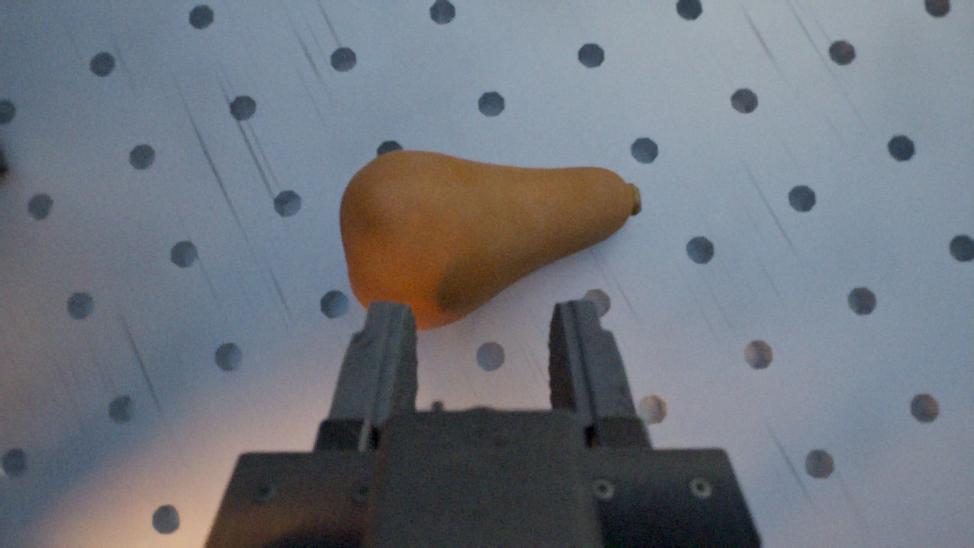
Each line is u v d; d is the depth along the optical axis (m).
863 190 0.244
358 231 0.187
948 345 0.235
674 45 0.254
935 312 0.237
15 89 0.258
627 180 0.246
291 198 0.261
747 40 0.253
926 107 0.247
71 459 0.237
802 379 0.234
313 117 0.253
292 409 0.238
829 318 0.237
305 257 0.246
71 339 0.244
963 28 0.252
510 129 0.251
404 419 0.086
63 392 0.241
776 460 0.231
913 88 0.249
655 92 0.251
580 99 0.251
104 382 0.241
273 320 0.243
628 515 0.096
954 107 0.247
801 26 0.253
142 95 0.257
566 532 0.072
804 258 0.241
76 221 0.250
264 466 0.104
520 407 0.236
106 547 0.233
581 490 0.077
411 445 0.082
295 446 0.236
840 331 0.236
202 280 0.245
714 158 0.247
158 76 0.257
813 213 0.243
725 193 0.245
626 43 0.254
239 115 0.264
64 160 0.254
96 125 0.255
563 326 0.145
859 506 0.228
